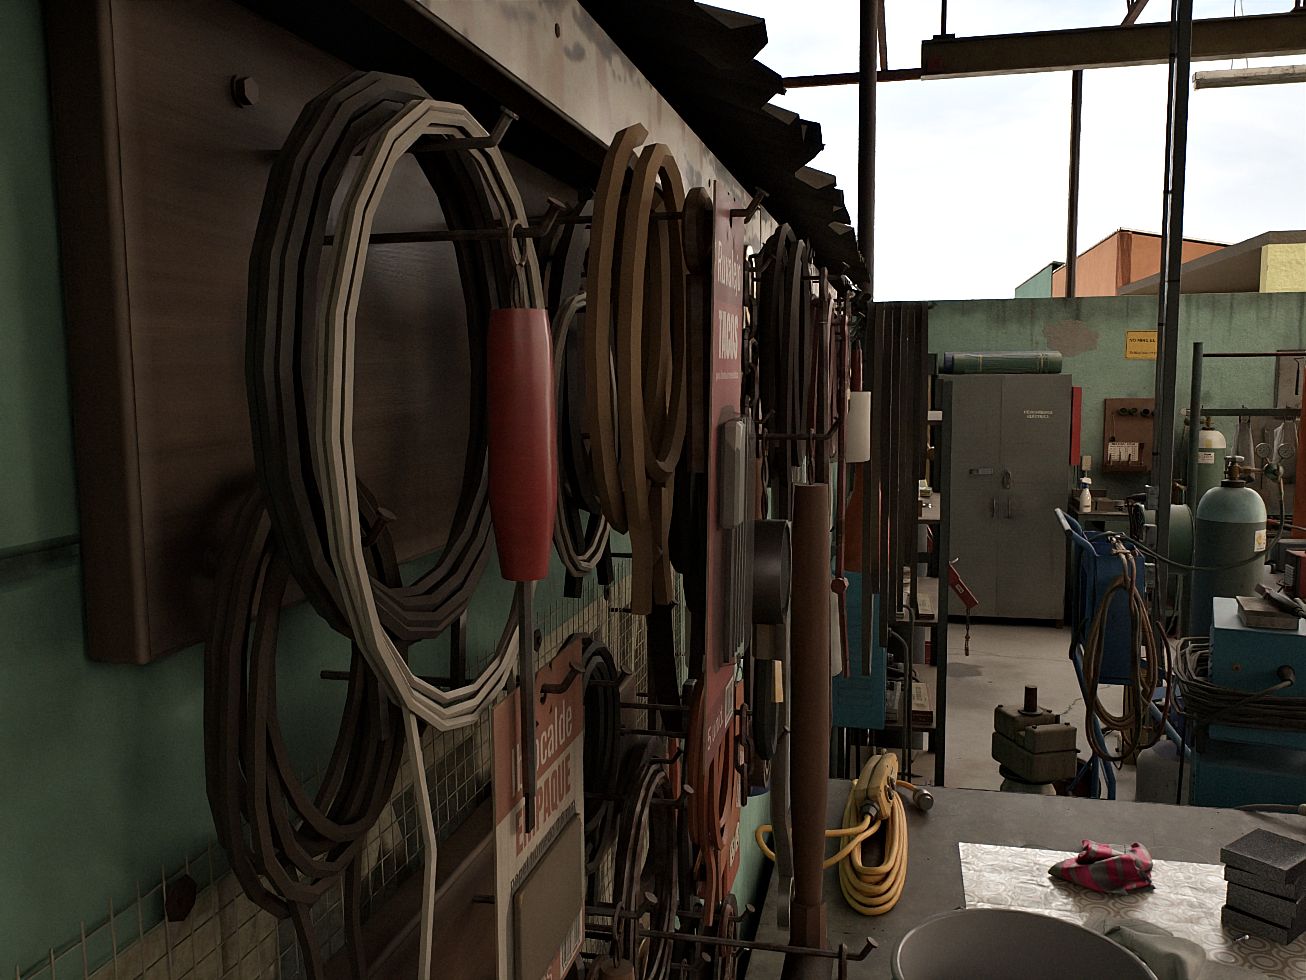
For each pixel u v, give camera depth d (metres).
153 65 0.324
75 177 0.312
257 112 0.376
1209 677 2.876
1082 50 4.835
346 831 0.380
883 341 2.574
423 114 0.340
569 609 0.814
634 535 0.508
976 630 7.540
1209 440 7.377
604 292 0.465
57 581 0.319
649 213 0.474
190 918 0.374
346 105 0.324
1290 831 2.056
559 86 0.512
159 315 0.328
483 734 0.664
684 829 0.771
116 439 0.318
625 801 0.627
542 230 0.386
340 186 0.432
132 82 0.315
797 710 0.632
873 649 3.477
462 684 0.426
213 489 0.356
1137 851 1.941
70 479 0.324
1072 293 7.624
